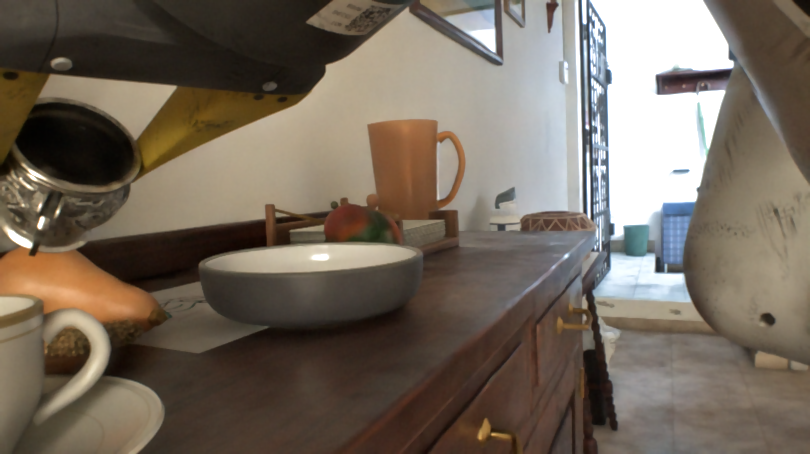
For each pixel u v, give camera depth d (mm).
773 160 315
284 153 922
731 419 2130
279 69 215
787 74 112
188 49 183
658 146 5259
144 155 299
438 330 373
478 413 417
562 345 752
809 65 105
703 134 5031
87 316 201
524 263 639
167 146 281
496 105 2067
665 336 3258
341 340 359
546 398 679
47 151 307
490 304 442
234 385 284
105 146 313
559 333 721
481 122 1898
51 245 298
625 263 4785
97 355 203
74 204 271
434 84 1517
